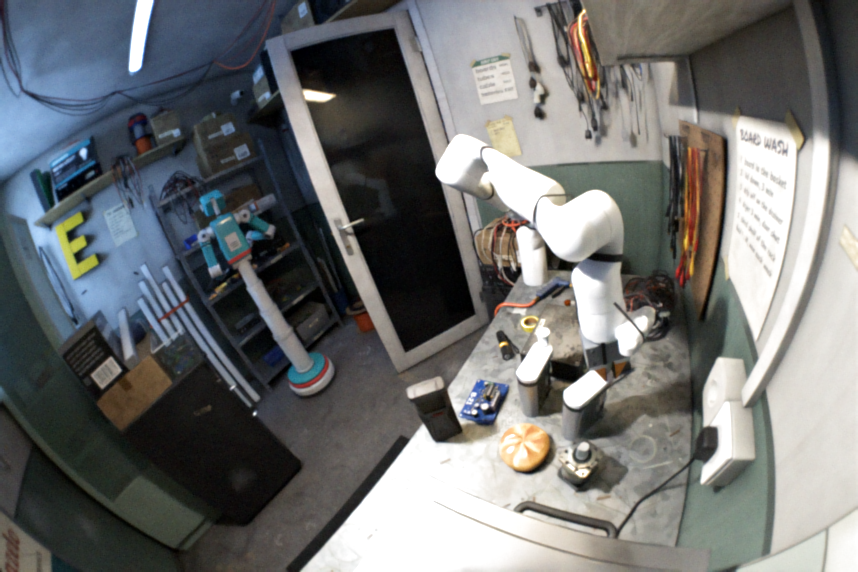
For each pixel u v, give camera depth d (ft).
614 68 2.843
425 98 4.785
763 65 0.402
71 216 3.203
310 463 4.782
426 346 6.602
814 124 0.226
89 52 1.444
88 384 1.849
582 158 4.102
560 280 3.145
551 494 1.364
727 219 1.144
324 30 3.601
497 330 2.864
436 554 0.542
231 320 7.165
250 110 6.668
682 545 0.681
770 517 0.235
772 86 0.401
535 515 1.280
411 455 1.900
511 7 3.214
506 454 1.606
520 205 1.315
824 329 0.287
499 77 4.048
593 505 1.199
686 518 0.810
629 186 3.879
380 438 5.072
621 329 1.158
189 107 5.366
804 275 0.381
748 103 0.628
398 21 4.022
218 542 3.080
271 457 4.131
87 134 3.134
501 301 5.264
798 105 0.293
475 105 4.563
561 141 4.144
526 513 1.309
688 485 0.996
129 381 2.389
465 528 0.596
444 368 6.334
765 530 0.221
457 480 1.641
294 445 5.246
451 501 0.705
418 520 0.645
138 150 4.175
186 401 3.049
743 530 0.325
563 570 0.414
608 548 0.434
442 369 6.324
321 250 9.634
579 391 1.495
